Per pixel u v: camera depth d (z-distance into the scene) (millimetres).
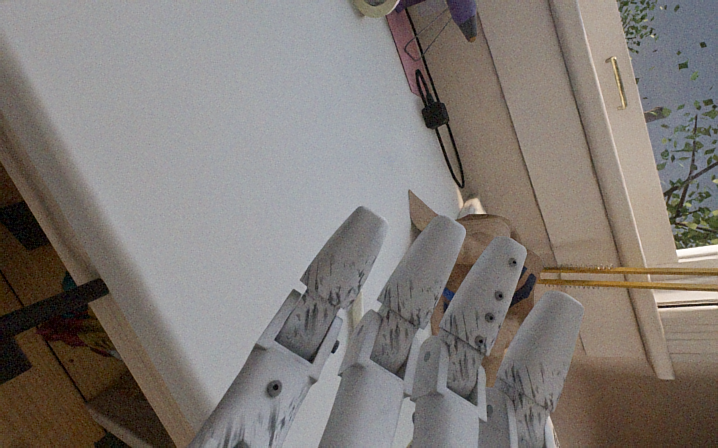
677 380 543
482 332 67
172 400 145
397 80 349
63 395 529
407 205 265
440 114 392
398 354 61
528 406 65
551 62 462
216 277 98
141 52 97
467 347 67
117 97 87
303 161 154
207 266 96
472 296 70
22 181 142
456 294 75
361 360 56
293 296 58
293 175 144
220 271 99
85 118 79
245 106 130
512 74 492
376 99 271
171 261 87
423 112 404
